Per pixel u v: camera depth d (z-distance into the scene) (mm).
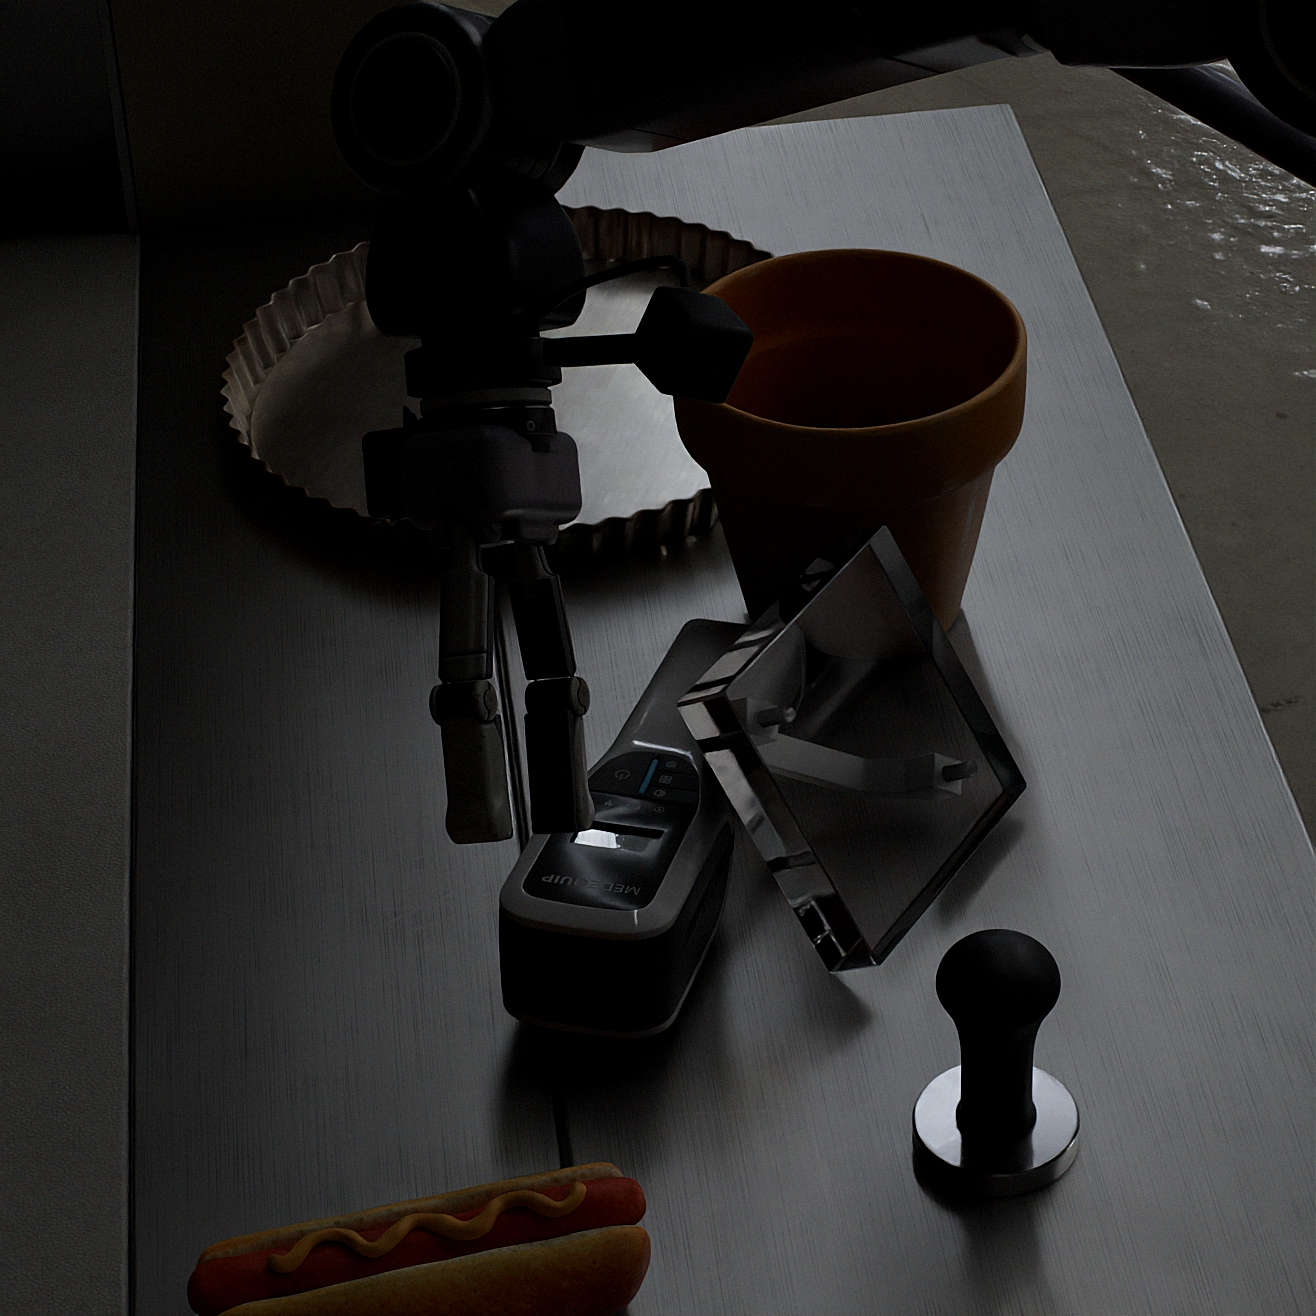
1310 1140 1224
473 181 1030
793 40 972
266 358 1661
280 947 1333
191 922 1347
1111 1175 1216
